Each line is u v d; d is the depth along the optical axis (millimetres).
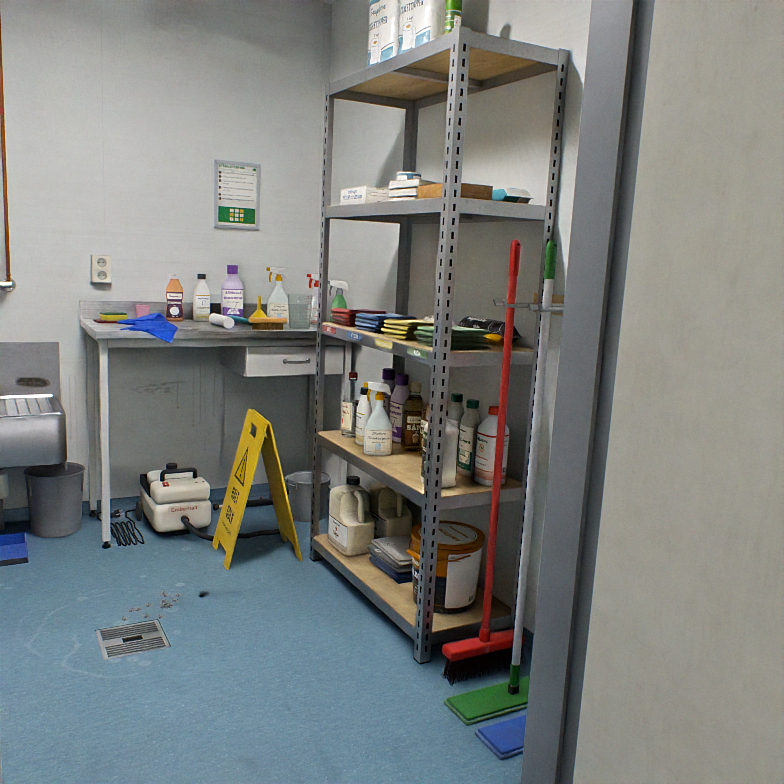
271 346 3322
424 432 2381
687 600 1083
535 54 2155
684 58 1045
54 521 3197
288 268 3753
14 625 2468
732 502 1013
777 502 958
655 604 1133
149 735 1950
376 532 3051
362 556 2922
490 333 2306
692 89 1037
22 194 3154
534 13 2335
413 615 2462
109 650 2348
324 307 2960
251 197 3600
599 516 1282
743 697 1012
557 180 2267
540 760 1448
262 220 3648
